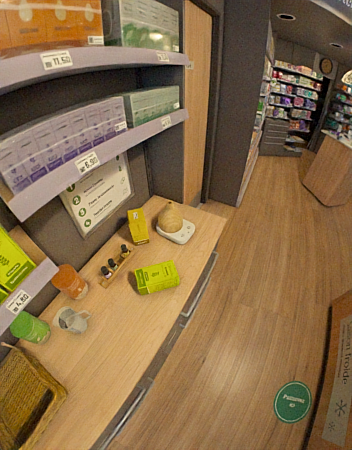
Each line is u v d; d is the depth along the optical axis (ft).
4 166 0.630
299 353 3.248
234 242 6.086
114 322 1.673
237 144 5.694
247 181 8.299
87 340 1.496
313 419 1.853
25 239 1.112
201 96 4.295
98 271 2.134
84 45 0.704
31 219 1.368
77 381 1.159
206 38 3.311
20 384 0.960
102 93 1.578
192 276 2.109
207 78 4.207
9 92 0.809
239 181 6.569
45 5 0.391
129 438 1.984
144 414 2.459
